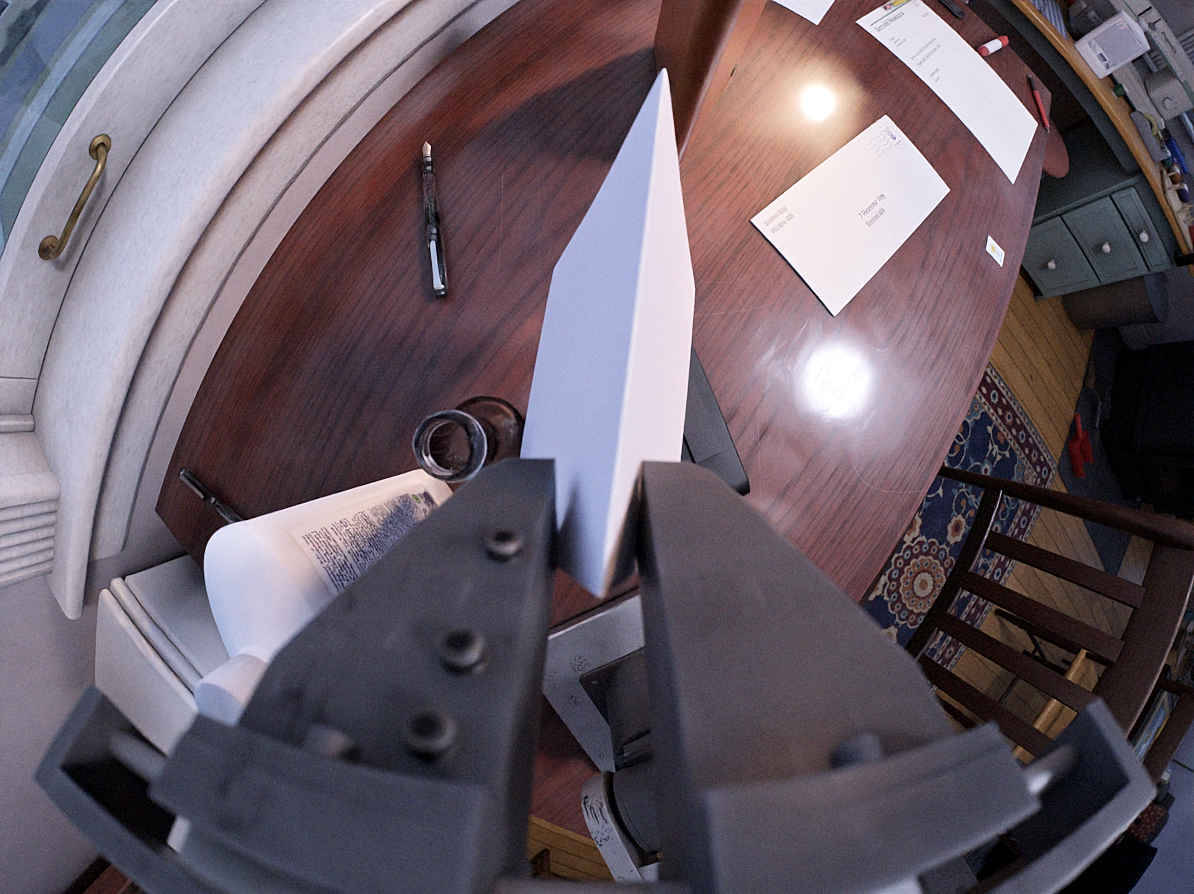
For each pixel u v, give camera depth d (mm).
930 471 347
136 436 262
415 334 319
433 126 311
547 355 177
